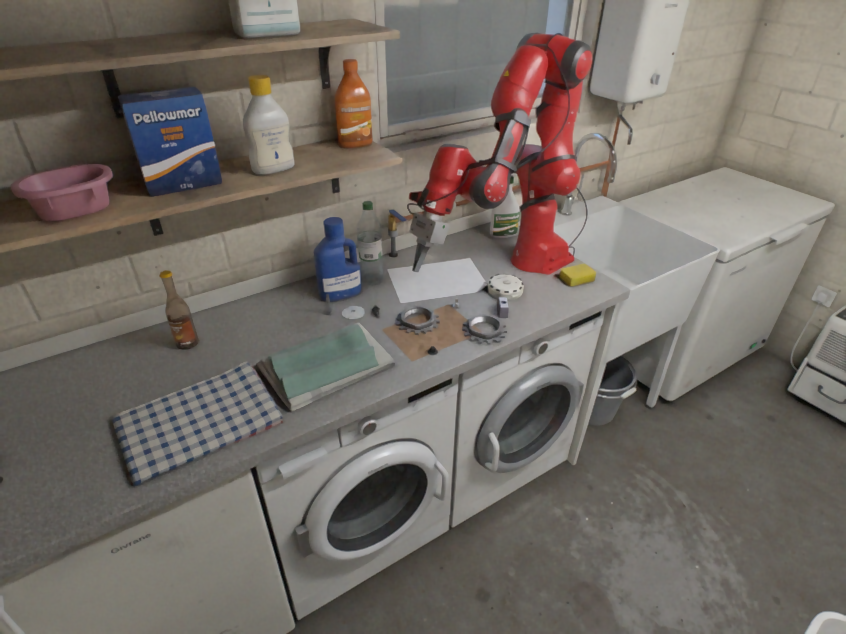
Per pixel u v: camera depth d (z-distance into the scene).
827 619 1.531
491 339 1.513
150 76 1.274
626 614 1.790
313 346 1.424
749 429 2.447
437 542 1.995
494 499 2.097
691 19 2.191
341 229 1.563
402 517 1.732
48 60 1.005
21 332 1.402
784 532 2.033
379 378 1.392
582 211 2.298
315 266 1.625
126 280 1.481
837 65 2.250
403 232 1.929
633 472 2.253
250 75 1.392
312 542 1.507
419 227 1.471
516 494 2.164
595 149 2.270
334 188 1.685
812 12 2.264
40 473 1.149
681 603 1.819
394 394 1.351
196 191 1.288
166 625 1.360
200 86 1.342
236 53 1.131
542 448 2.000
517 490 2.180
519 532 2.029
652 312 1.997
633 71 1.880
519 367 1.713
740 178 2.629
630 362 2.653
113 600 1.217
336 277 1.625
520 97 1.369
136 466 1.147
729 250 2.055
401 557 1.922
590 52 1.387
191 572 1.312
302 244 1.727
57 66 0.982
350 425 1.400
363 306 1.653
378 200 1.802
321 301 1.674
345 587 1.813
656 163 2.558
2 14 1.084
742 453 2.336
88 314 1.472
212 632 1.480
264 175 1.371
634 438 2.402
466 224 2.057
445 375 1.426
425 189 1.430
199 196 1.264
